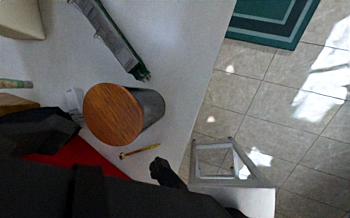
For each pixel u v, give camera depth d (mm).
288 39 738
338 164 874
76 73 288
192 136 1065
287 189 1010
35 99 342
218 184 515
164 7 210
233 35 793
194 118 255
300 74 777
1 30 248
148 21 222
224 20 197
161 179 108
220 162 1076
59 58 286
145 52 239
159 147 295
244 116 923
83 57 272
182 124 264
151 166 116
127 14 227
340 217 979
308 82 780
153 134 288
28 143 50
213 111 964
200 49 216
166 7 210
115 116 148
